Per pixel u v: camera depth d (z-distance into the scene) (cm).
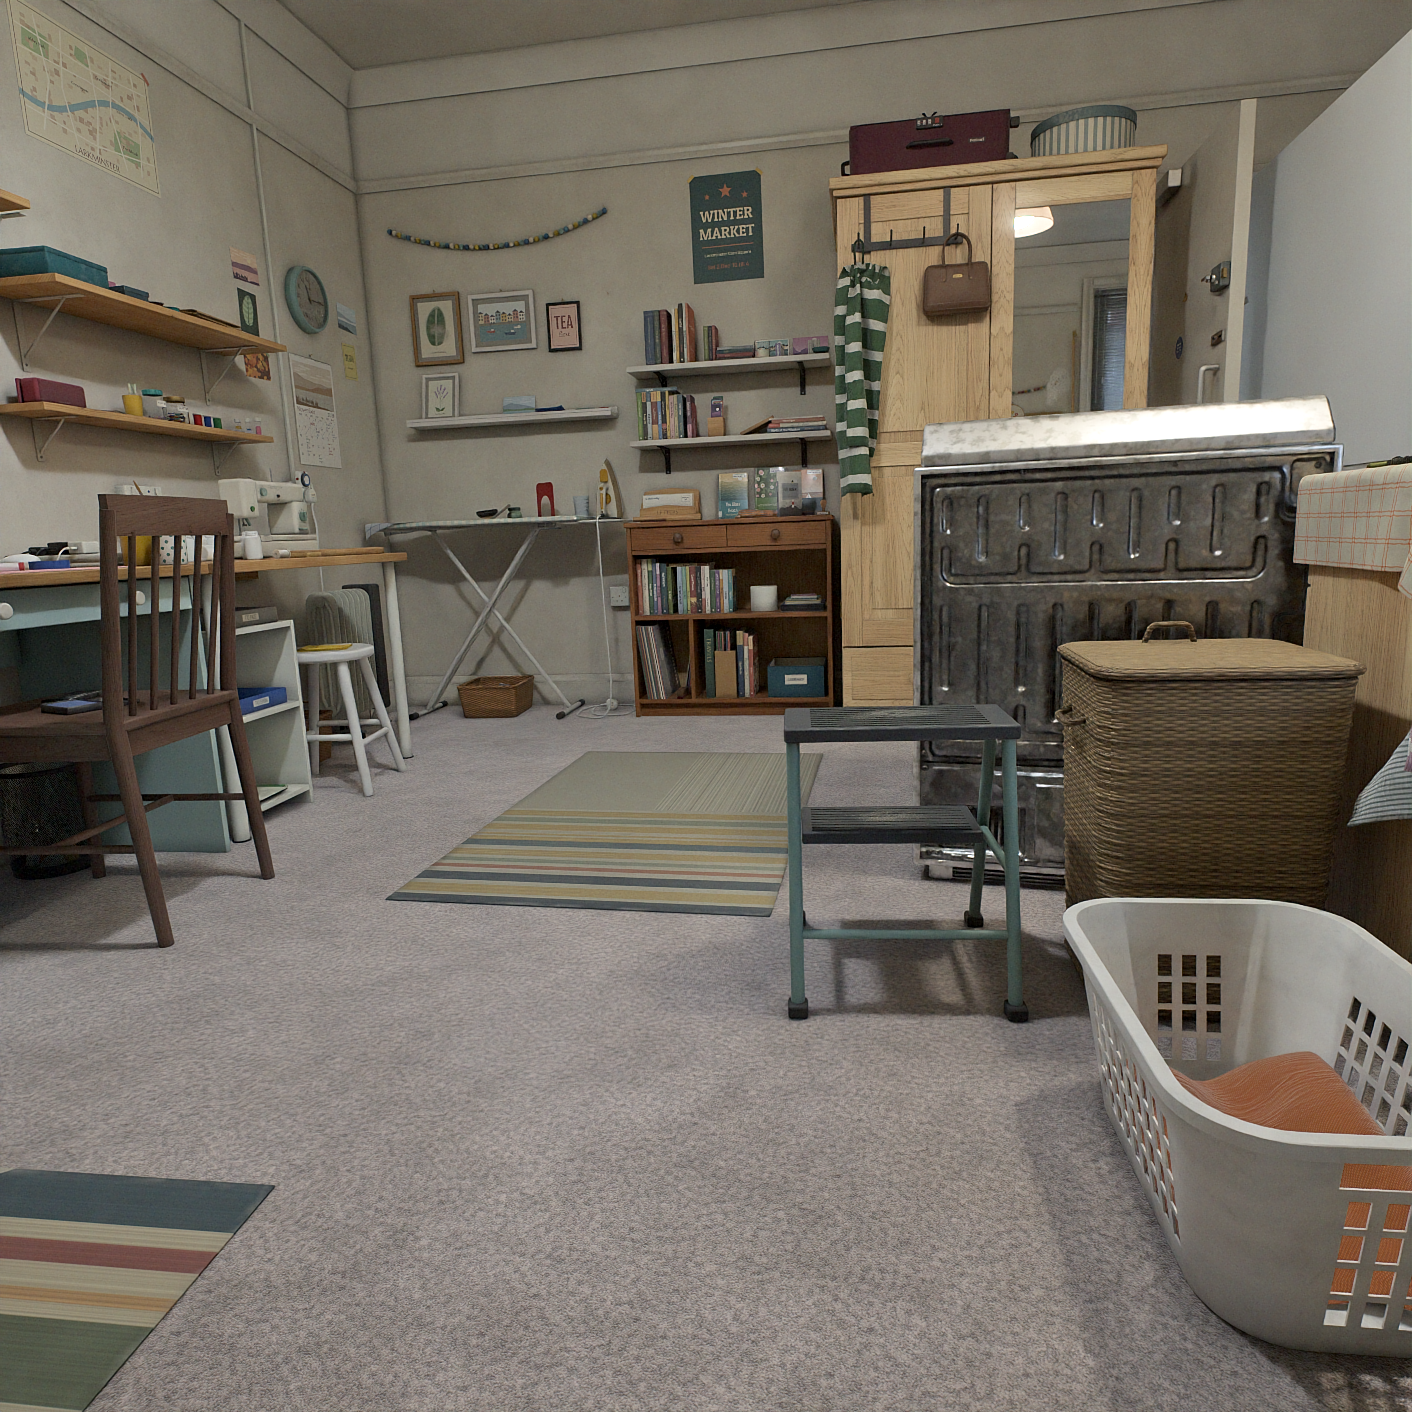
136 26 289.7
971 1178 111.2
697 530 383.2
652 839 238.7
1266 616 174.9
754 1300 94.8
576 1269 99.7
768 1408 83.1
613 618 431.4
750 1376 86.3
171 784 241.3
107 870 232.5
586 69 388.3
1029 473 184.9
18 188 248.6
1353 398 244.3
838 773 297.3
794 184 385.2
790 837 150.4
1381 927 140.8
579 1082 134.0
